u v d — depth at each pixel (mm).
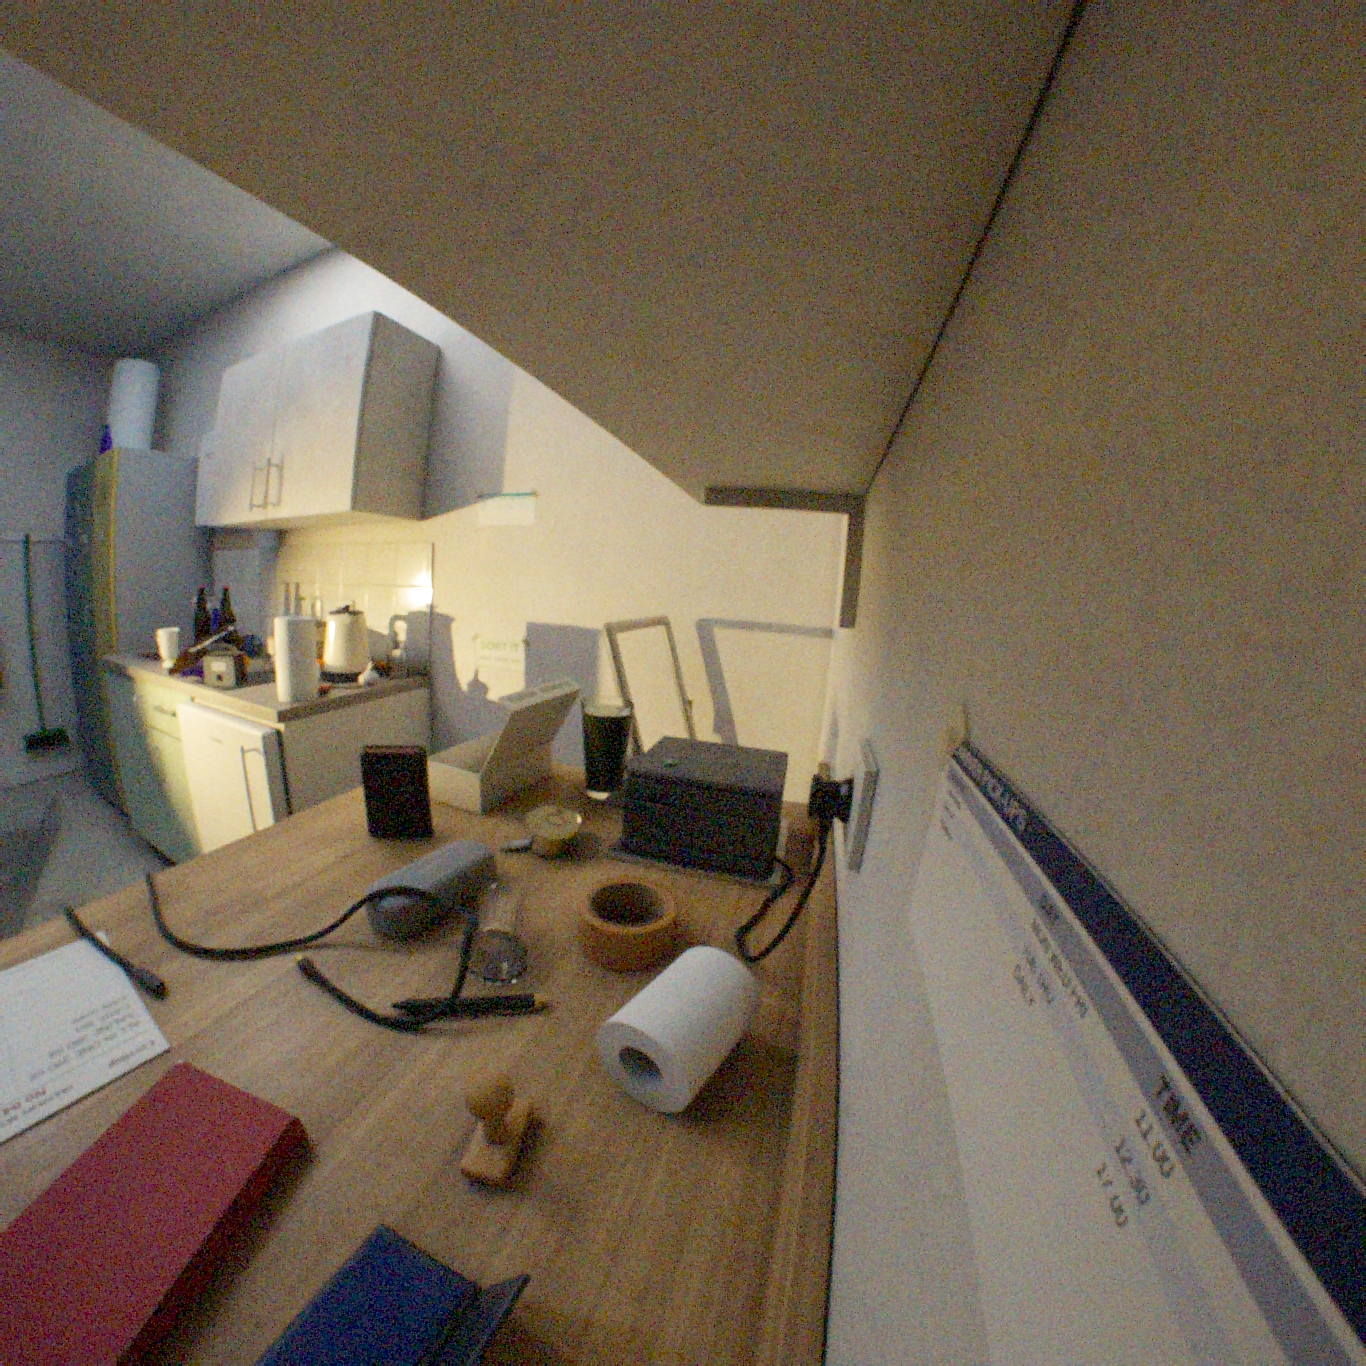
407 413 1392
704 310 223
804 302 206
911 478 309
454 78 83
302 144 94
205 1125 179
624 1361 129
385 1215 182
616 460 1363
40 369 1502
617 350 276
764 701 1355
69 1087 167
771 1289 153
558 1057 331
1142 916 58
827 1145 203
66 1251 84
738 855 620
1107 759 77
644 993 330
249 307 1700
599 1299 159
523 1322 142
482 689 1580
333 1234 161
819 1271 136
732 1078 323
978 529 168
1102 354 78
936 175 111
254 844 539
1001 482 144
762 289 199
